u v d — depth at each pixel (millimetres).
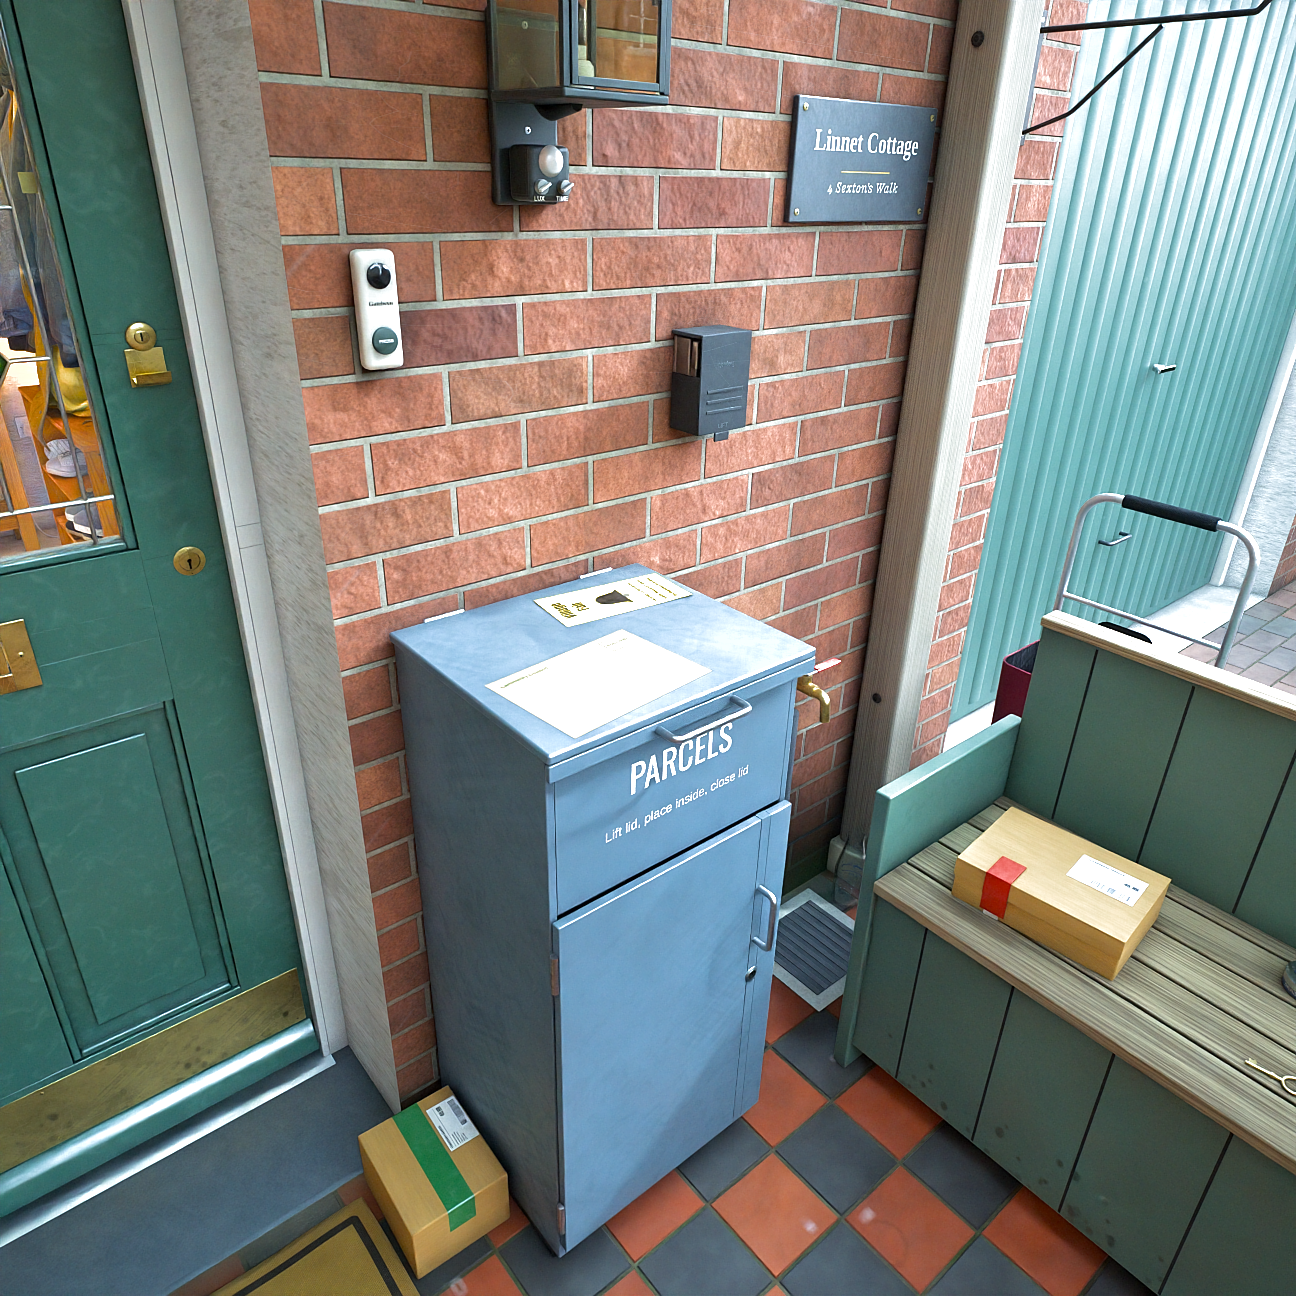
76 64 1045
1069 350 2539
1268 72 2705
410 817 1404
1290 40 2721
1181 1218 1310
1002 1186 1583
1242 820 1465
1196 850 1535
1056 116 1801
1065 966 1409
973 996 1496
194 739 1414
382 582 1233
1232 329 3180
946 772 1602
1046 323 2425
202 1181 1550
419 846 1411
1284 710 1363
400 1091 1606
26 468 4099
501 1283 1425
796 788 2072
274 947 1644
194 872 1510
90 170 1087
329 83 982
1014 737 1734
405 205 1077
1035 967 1406
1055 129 1813
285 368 1098
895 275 1667
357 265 1046
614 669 1174
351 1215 1506
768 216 1430
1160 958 1429
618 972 1232
